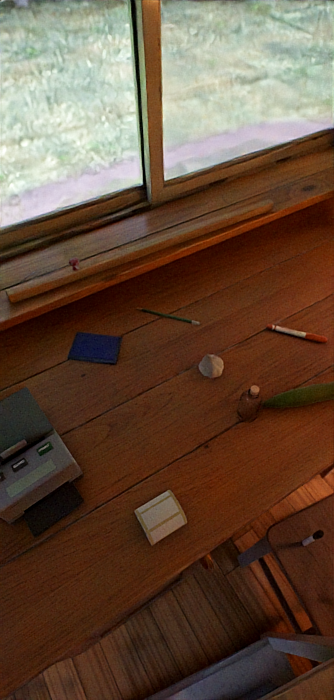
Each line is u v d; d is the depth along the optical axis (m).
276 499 0.654
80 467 0.680
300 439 0.719
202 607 1.181
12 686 0.508
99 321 0.876
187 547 0.609
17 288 0.787
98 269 0.844
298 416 0.747
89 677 1.080
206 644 1.128
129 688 1.068
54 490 0.634
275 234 1.073
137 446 0.705
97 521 0.628
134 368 0.804
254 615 1.172
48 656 0.527
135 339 0.848
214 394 0.771
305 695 0.498
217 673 0.975
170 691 0.965
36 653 0.528
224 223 0.944
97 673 1.085
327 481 1.414
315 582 0.831
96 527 0.623
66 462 0.598
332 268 0.996
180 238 0.904
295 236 1.070
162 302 0.915
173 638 1.135
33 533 0.596
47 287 0.808
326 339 0.843
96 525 0.625
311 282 0.964
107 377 0.790
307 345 0.848
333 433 0.727
